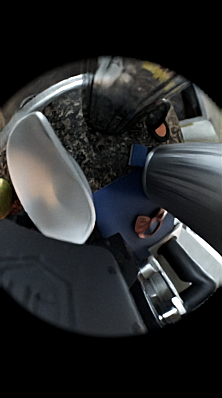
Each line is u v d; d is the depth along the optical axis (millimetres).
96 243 81
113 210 155
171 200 82
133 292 57
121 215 165
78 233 112
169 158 78
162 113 56
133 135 109
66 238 97
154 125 78
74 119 81
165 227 238
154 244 267
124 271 57
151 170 108
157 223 213
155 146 124
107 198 141
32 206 72
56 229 100
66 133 88
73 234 111
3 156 60
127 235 198
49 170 93
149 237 235
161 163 89
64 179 108
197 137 439
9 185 77
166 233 263
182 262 172
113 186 134
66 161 51
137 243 230
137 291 57
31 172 67
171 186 77
